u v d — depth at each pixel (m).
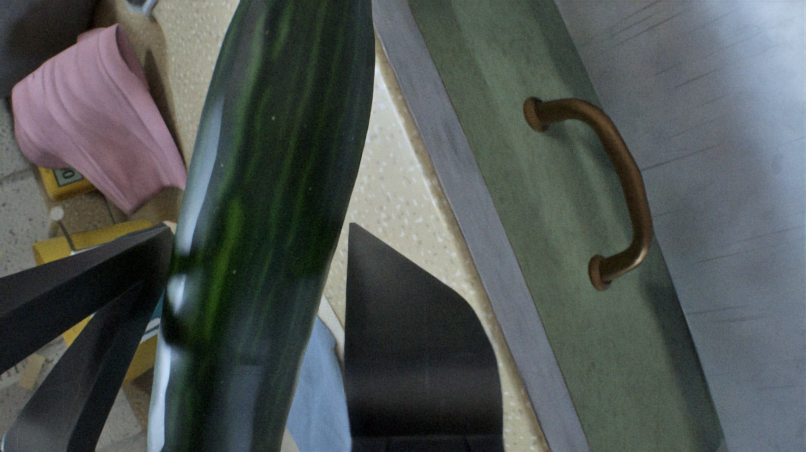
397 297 0.092
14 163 0.603
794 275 0.265
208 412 0.128
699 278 0.307
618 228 0.344
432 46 0.282
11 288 0.097
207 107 0.118
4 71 0.465
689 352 0.369
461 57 0.292
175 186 0.440
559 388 0.252
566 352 0.293
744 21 0.245
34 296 0.094
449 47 0.289
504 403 0.248
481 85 0.297
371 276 0.103
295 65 0.112
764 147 0.258
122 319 0.123
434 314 0.084
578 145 0.337
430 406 0.070
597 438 0.295
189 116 0.386
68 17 0.452
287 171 0.117
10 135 0.605
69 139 0.400
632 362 0.327
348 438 0.339
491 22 0.314
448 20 0.293
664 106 0.290
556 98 0.334
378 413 0.070
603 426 0.300
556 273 0.301
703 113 0.276
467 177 0.245
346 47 0.118
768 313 0.282
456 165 0.243
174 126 0.412
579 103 0.292
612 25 0.295
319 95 0.115
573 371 0.293
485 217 0.246
